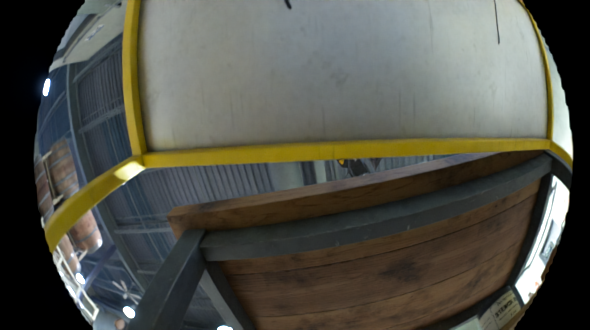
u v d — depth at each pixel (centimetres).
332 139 39.7
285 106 38.0
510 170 43.9
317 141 39.8
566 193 162.3
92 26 162.0
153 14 32.0
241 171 511.7
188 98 37.4
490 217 50.4
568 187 25.4
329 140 39.8
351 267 53.4
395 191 47.1
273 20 33.6
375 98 37.5
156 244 586.0
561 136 187.8
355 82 36.8
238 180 518.4
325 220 46.6
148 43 33.8
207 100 37.6
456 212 42.2
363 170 80.3
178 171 512.5
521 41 31.3
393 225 42.7
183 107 37.8
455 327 59.9
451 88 36.6
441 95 37.0
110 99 449.2
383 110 38.1
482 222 50.5
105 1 129.2
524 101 36.2
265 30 34.1
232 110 38.2
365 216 44.9
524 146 37.1
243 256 45.0
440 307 61.9
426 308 61.2
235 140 39.8
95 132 476.2
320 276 54.3
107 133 476.8
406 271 54.6
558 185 207.4
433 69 35.6
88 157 470.6
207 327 714.2
